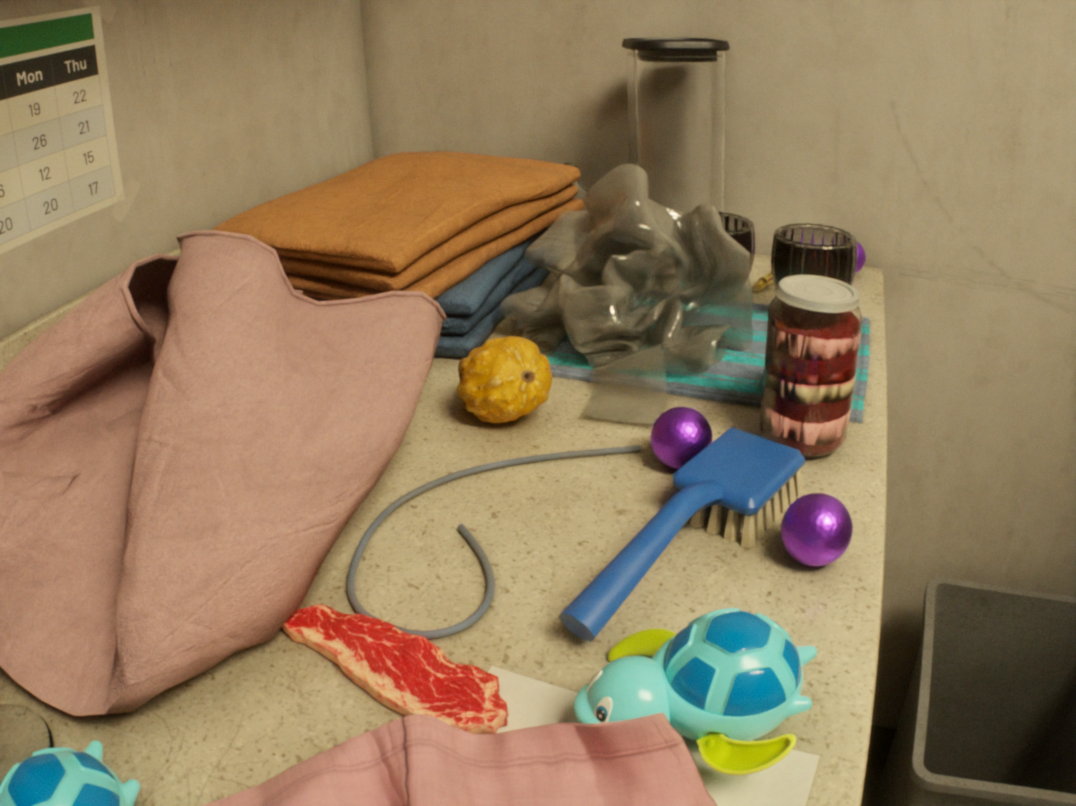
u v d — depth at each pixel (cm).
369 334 54.5
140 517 37.8
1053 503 95.5
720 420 60.8
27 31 54.4
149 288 58.0
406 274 66.8
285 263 72.0
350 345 53.6
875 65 81.2
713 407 62.7
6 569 38.6
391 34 101.0
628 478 54.5
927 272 89.9
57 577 39.1
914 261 89.9
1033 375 89.6
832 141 87.4
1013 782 105.4
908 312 93.0
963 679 103.1
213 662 37.8
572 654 40.2
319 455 44.2
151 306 60.1
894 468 103.0
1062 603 92.2
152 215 74.4
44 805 24.8
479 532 49.9
